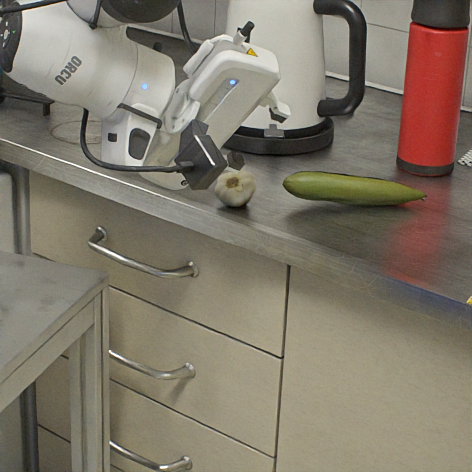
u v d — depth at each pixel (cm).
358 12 151.4
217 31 206.2
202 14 207.2
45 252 165.1
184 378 154.3
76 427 154.1
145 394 160.3
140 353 158.4
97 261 158.6
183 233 146.7
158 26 214.7
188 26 210.1
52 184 159.9
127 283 156.0
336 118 172.8
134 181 145.4
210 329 148.8
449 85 146.9
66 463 176.9
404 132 151.4
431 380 128.9
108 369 153.4
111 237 155.4
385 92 186.7
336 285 133.6
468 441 128.0
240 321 144.8
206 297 147.4
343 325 134.6
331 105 157.2
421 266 126.1
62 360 169.9
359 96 155.1
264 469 149.8
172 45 207.7
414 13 145.8
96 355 148.8
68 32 115.0
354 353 134.8
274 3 151.2
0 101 170.2
